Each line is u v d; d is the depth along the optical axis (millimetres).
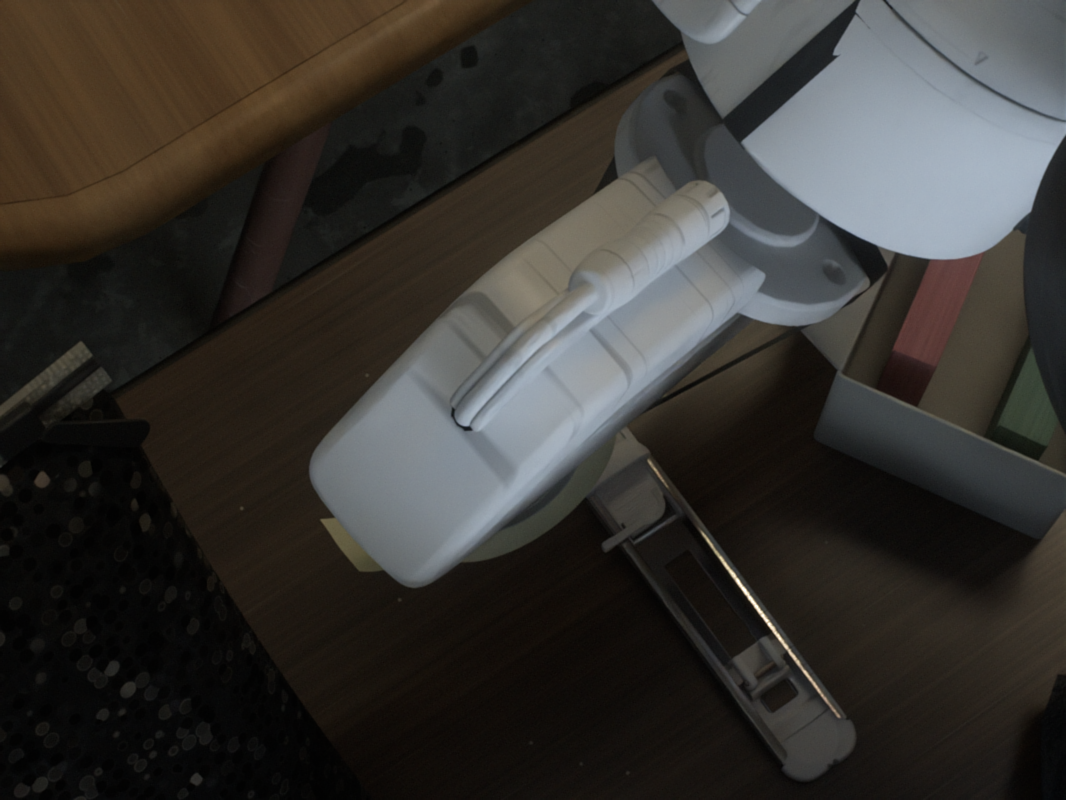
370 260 771
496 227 774
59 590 584
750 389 759
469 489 497
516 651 735
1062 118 474
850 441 741
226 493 748
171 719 622
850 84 477
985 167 484
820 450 754
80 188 745
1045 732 706
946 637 737
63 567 583
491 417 486
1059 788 685
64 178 746
